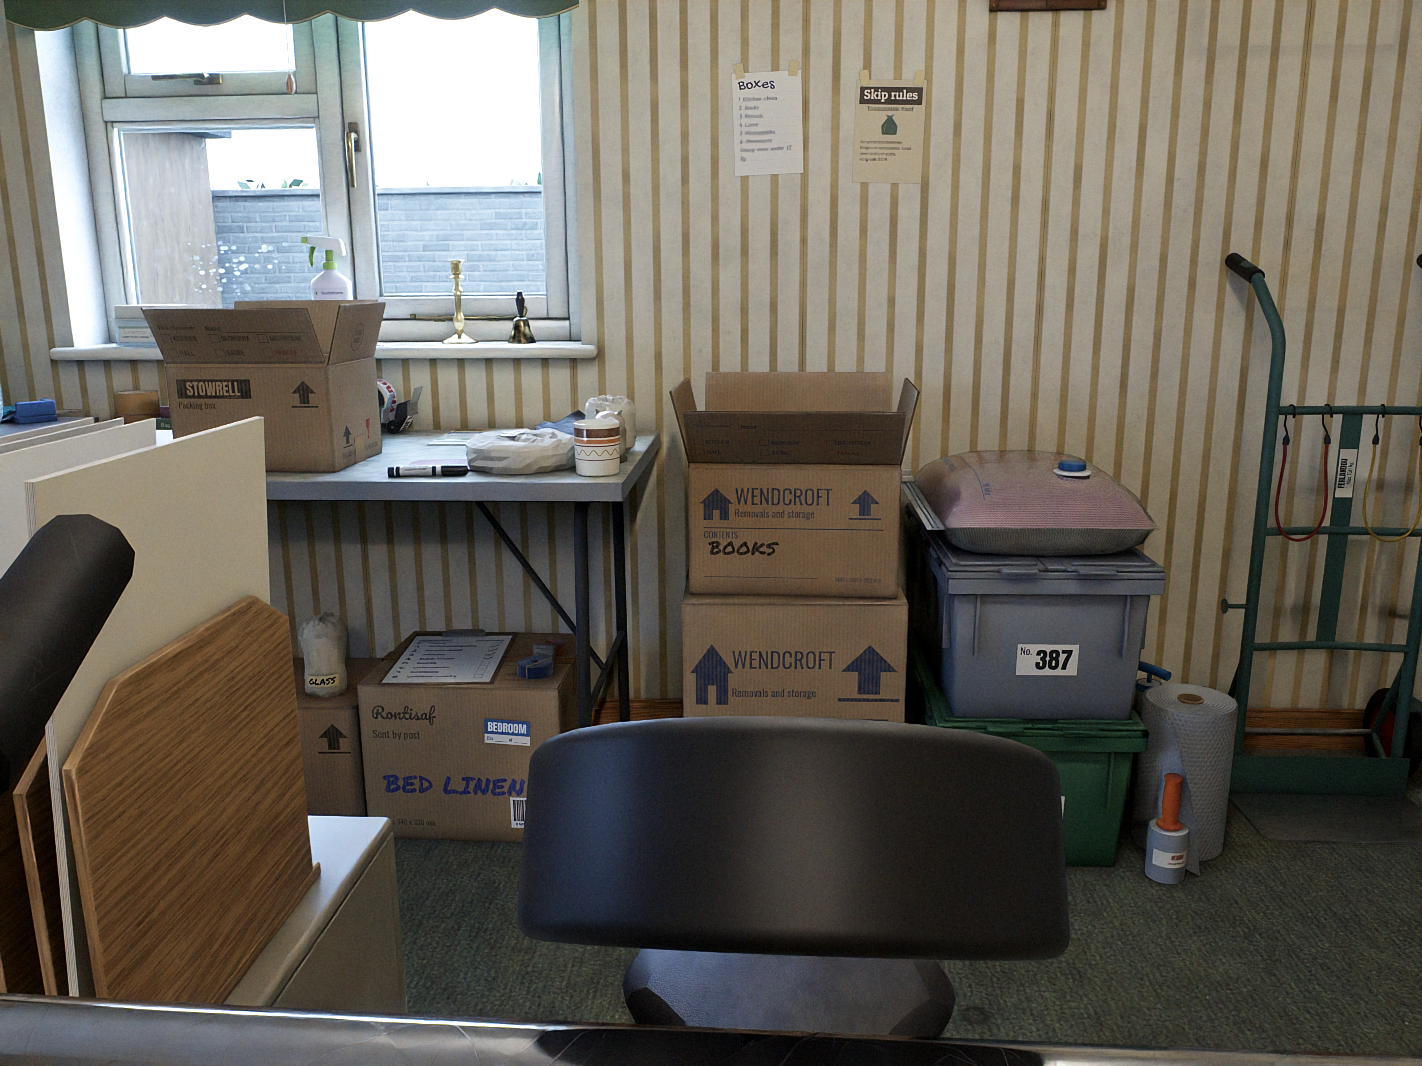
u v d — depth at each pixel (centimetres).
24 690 30.2
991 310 248.0
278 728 67.7
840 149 242.2
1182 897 202.8
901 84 238.4
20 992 51.5
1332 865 213.2
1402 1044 163.4
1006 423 253.4
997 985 178.3
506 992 177.4
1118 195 240.9
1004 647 203.6
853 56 237.8
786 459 209.1
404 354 253.5
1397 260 240.5
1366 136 235.3
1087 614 201.1
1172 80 235.1
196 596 58.9
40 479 45.5
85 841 48.6
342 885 73.1
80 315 264.4
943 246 245.5
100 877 49.6
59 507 46.8
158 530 54.7
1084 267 244.7
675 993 60.6
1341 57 232.1
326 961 70.1
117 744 50.9
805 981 60.7
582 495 192.6
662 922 16.6
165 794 55.0
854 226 245.7
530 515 264.8
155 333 196.6
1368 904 199.9
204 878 58.8
